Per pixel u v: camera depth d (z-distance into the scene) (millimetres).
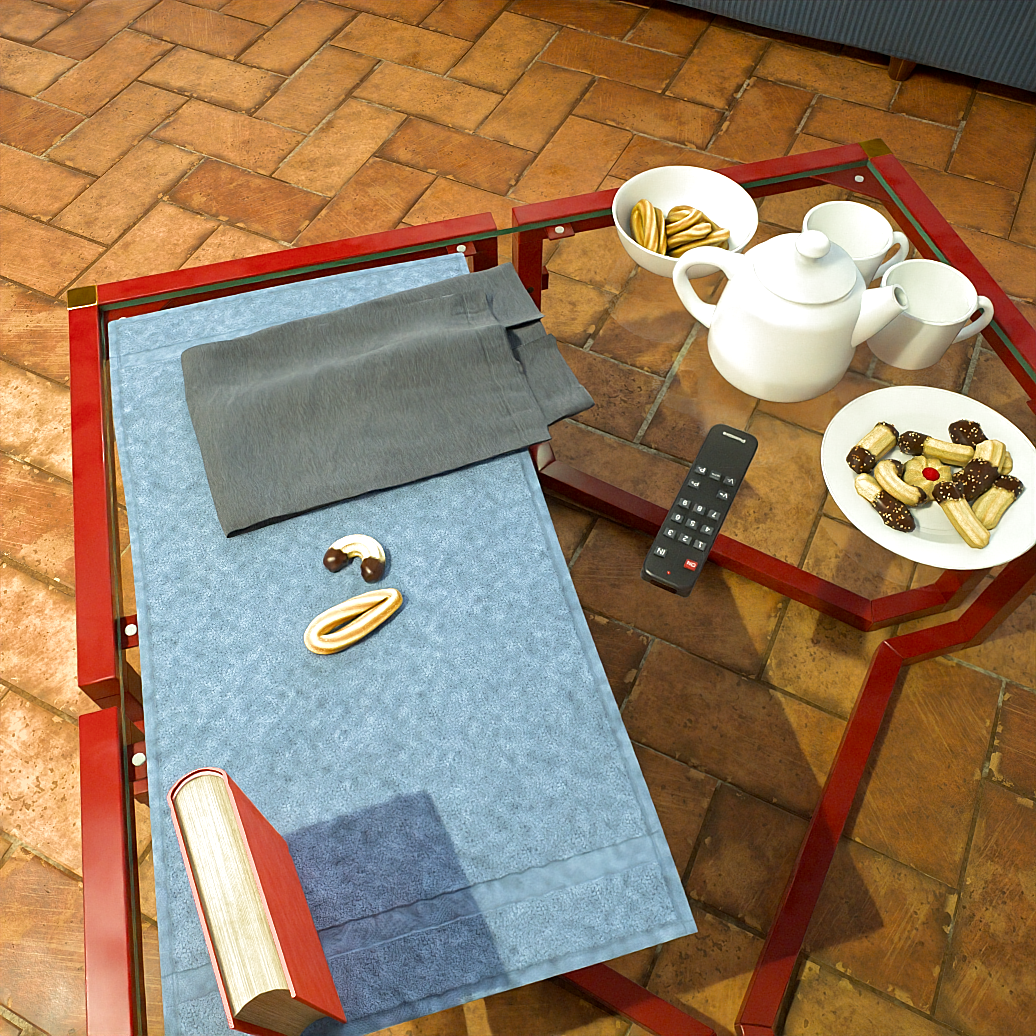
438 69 1831
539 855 656
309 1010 556
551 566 784
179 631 752
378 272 980
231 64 1842
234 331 934
